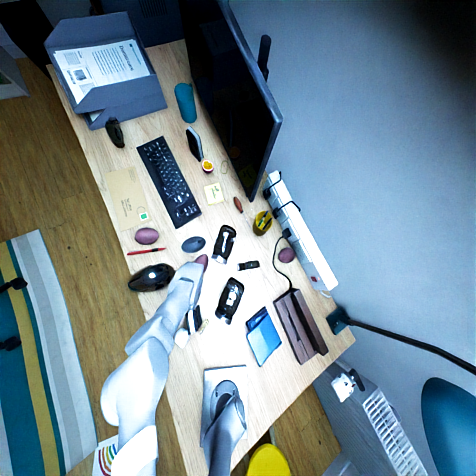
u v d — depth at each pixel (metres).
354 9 0.347
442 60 0.280
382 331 0.528
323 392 1.025
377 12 0.322
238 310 0.659
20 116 1.474
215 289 0.664
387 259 0.462
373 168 0.405
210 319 0.639
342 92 0.407
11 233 1.292
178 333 0.594
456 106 0.283
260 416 0.599
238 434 0.457
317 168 0.547
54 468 1.072
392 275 0.469
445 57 0.277
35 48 1.329
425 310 0.436
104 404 0.254
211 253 0.693
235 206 0.754
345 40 0.373
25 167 1.396
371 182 0.420
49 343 1.178
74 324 1.215
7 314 1.189
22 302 1.209
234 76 0.396
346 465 1.194
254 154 0.442
